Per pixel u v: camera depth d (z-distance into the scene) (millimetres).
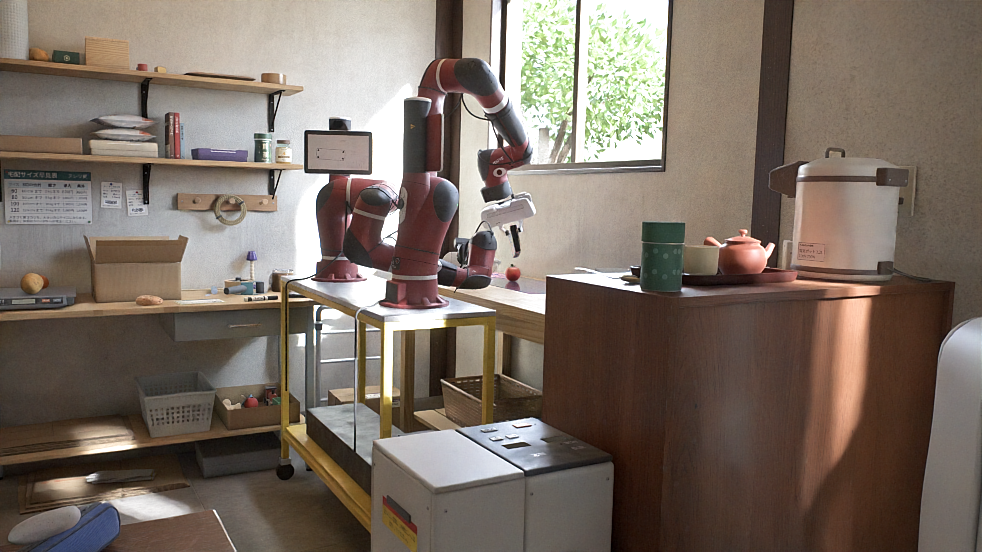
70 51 3052
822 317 1527
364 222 2409
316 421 2881
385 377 2103
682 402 1360
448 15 3836
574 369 1554
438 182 2318
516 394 3197
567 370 1575
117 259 2903
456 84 2412
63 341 3143
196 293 3241
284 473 3106
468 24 3727
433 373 3997
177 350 3365
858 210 1632
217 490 2991
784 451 1511
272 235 3519
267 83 3221
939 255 1795
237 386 3460
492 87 2410
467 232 3798
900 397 1686
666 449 1335
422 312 2177
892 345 1652
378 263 2450
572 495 1338
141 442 2919
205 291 3312
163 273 3001
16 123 2987
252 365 3534
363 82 3659
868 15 1931
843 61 1995
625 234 2765
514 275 3046
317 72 3546
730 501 1448
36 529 959
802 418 1528
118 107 3156
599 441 1490
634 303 1389
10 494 2901
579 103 3084
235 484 3057
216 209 3334
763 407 1467
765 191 2217
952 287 1722
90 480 2952
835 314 1546
